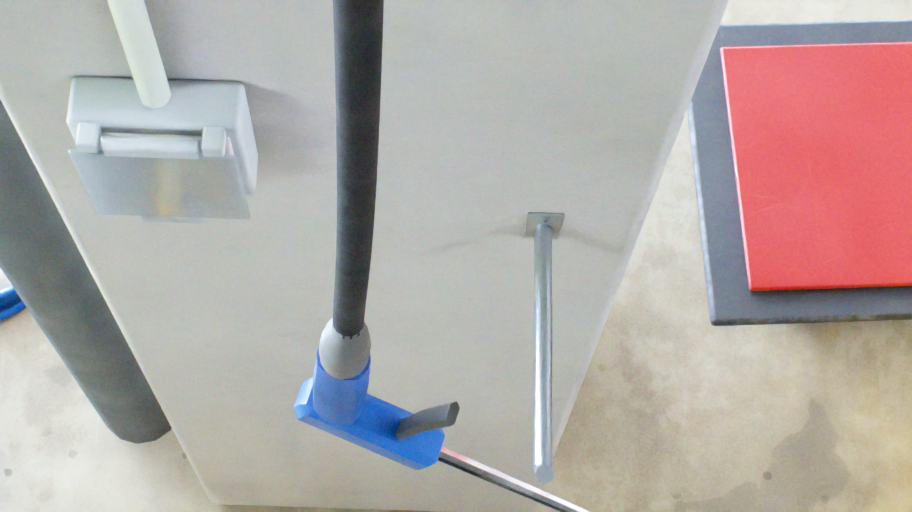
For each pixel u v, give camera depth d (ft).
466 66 2.806
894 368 6.658
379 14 1.302
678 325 6.705
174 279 3.884
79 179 3.323
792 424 6.560
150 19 2.679
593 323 4.111
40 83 2.913
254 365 4.543
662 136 3.052
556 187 3.295
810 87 6.779
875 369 6.655
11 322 6.640
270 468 5.736
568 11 2.616
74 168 3.271
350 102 1.435
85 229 3.589
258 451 5.502
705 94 6.784
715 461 6.495
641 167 3.190
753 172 6.628
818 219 6.558
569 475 6.460
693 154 6.692
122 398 5.803
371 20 1.299
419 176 3.261
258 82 2.886
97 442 6.463
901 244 6.526
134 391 5.784
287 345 4.358
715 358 6.656
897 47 6.859
